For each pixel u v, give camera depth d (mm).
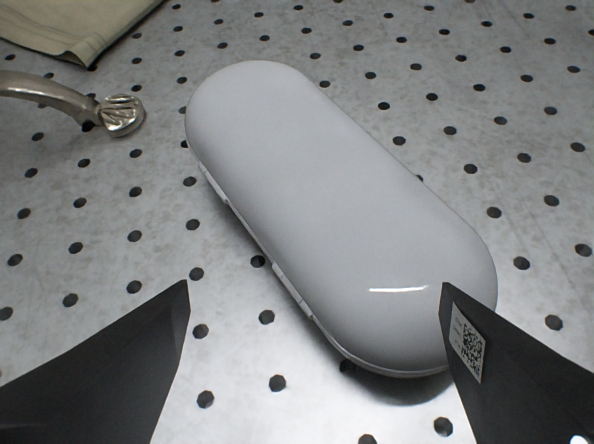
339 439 156
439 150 224
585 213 199
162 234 207
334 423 158
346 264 148
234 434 159
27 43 293
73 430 77
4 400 76
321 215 158
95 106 245
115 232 210
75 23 302
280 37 284
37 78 236
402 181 166
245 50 279
